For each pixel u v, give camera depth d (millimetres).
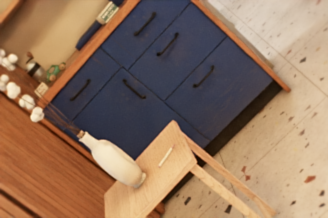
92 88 2457
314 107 2220
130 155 2599
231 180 1854
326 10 2804
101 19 2386
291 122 2293
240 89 2506
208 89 2496
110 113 2510
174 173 1458
